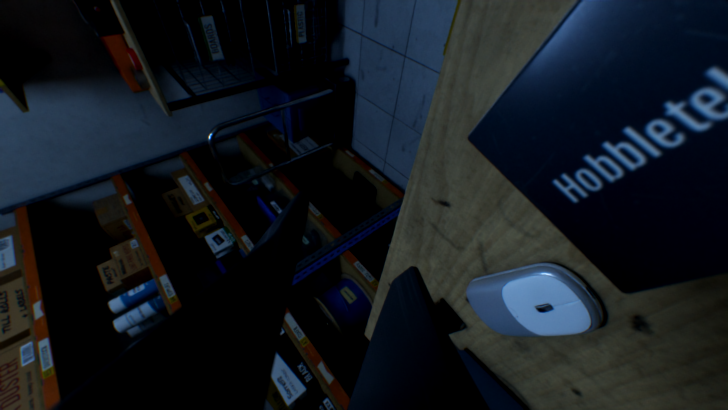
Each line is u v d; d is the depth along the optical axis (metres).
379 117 1.577
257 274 0.051
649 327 0.180
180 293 1.519
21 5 1.051
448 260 0.303
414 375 0.085
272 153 2.047
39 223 1.481
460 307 0.325
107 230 1.463
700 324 0.159
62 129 1.340
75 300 1.408
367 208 1.728
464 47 0.189
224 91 1.223
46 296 1.209
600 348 0.213
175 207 1.609
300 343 1.072
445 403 0.074
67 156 1.414
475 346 0.338
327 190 1.791
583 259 0.192
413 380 0.084
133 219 1.379
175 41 1.415
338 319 1.225
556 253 0.205
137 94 1.446
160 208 1.915
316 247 1.674
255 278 0.050
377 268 1.348
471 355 0.354
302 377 1.027
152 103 1.513
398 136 1.531
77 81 1.273
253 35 1.634
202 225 1.451
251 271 0.051
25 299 1.150
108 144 1.497
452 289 0.321
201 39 1.481
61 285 1.365
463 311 0.324
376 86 1.486
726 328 0.151
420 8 1.110
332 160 2.011
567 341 0.233
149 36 1.339
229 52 1.244
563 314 0.205
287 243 0.063
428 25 1.117
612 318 0.196
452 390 0.075
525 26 0.158
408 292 0.104
